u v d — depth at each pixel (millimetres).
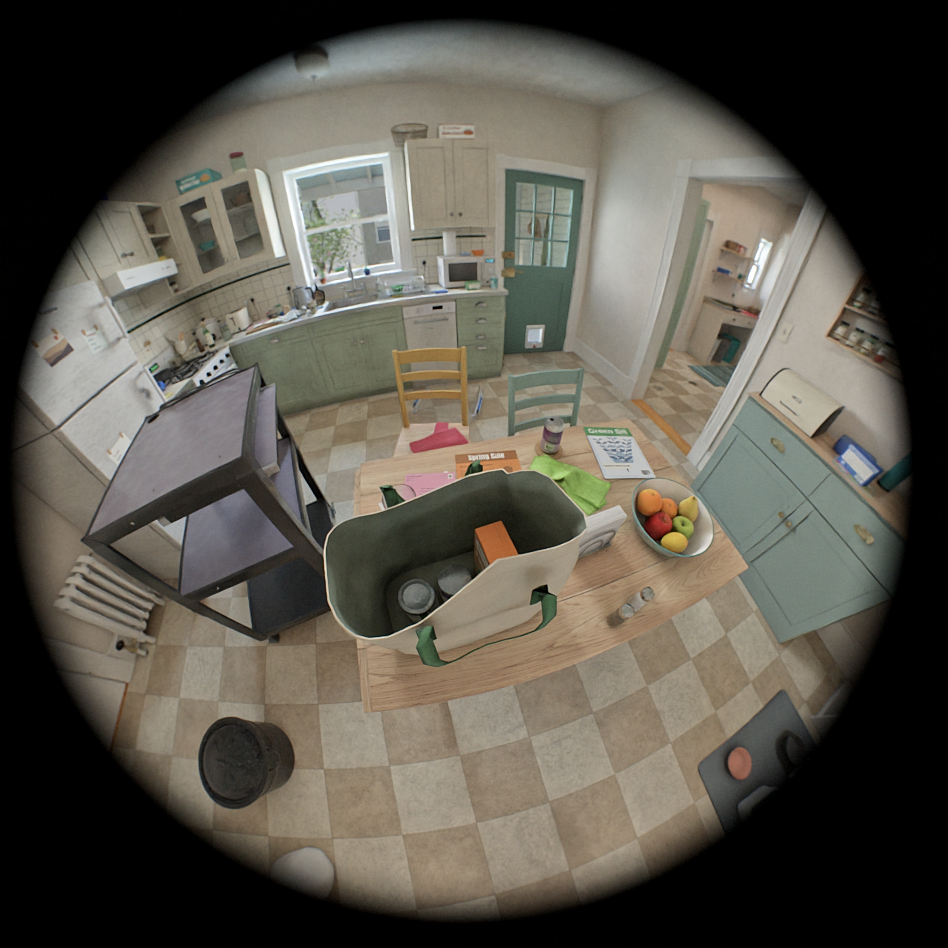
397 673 513
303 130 1202
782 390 921
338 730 891
